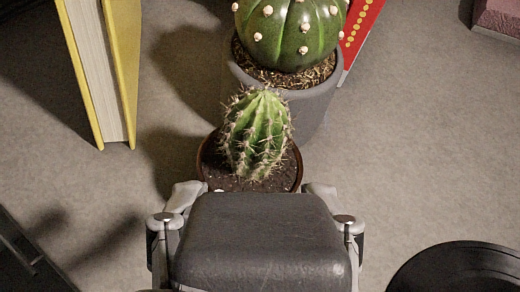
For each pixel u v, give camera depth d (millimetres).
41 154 346
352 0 346
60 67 398
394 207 352
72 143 354
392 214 349
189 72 411
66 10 250
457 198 363
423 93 427
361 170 369
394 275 319
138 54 405
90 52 277
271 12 272
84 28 261
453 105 423
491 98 433
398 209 352
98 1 247
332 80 318
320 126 391
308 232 62
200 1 469
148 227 138
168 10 456
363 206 350
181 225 140
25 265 760
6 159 340
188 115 382
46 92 380
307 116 329
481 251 337
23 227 312
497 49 476
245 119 245
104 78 297
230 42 327
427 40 473
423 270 323
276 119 240
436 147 391
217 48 432
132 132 342
